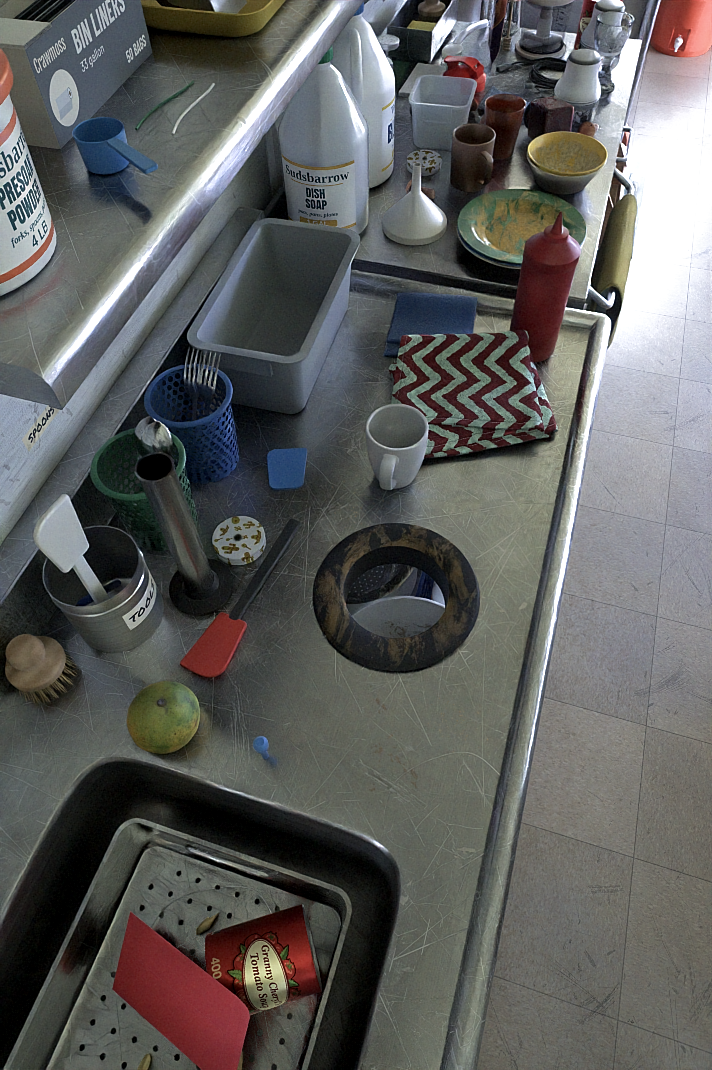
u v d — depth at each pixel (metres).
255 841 0.920
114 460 0.942
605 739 1.714
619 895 1.527
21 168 0.512
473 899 0.740
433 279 1.297
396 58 1.748
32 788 0.814
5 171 0.495
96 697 0.873
